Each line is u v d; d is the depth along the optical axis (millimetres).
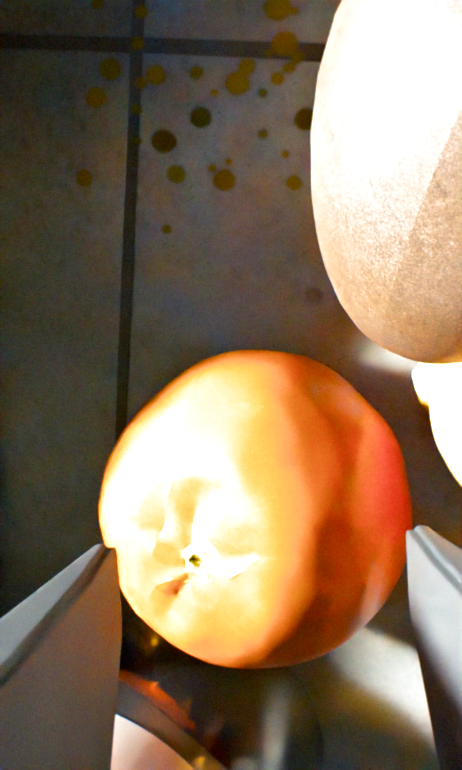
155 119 172
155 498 136
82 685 78
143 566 138
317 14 150
